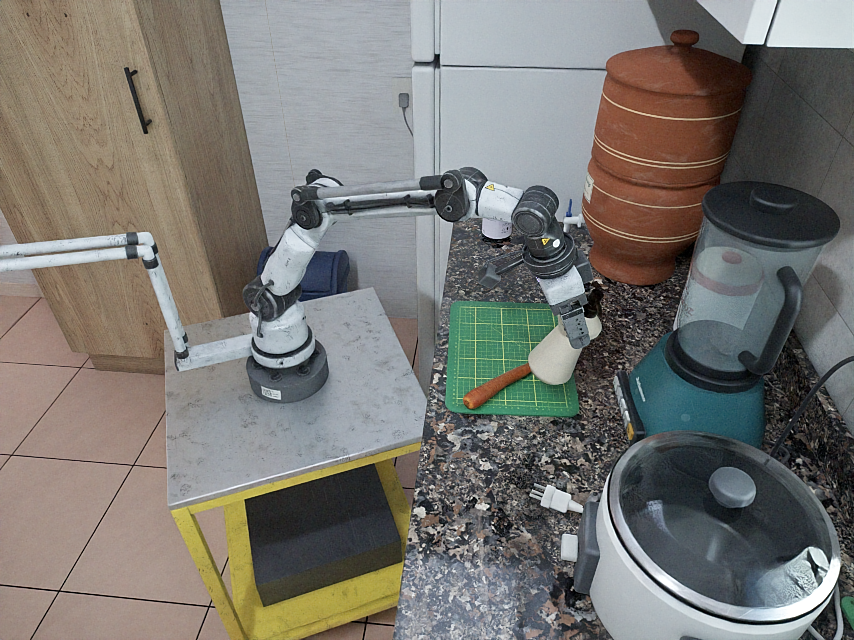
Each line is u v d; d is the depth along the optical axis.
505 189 0.768
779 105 1.154
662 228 1.143
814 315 0.989
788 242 0.670
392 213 0.850
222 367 1.269
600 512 0.685
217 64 1.915
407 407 1.178
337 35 1.936
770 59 1.204
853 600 0.739
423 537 0.825
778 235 0.677
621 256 1.230
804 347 1.014
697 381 0.834
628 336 1.145
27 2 1.483
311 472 1.084
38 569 1.751
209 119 1.883
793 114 1.098
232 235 2.105
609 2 1.219
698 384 0.835
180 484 1.043
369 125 2.110
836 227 0.690
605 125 1.114
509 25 1.264
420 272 1.676
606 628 0.707
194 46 1.763
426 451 0.938
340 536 1.469
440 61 1.325
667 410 0.862
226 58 1.976
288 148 2.195
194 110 1.785
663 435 0.726
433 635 0.725
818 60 1.024
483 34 1.280
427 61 1.329
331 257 2.188
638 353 1.108
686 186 1.093
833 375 0.926
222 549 1.796
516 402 1.012
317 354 1.227
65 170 1.767
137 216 1.841
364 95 2.046
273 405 1.185
